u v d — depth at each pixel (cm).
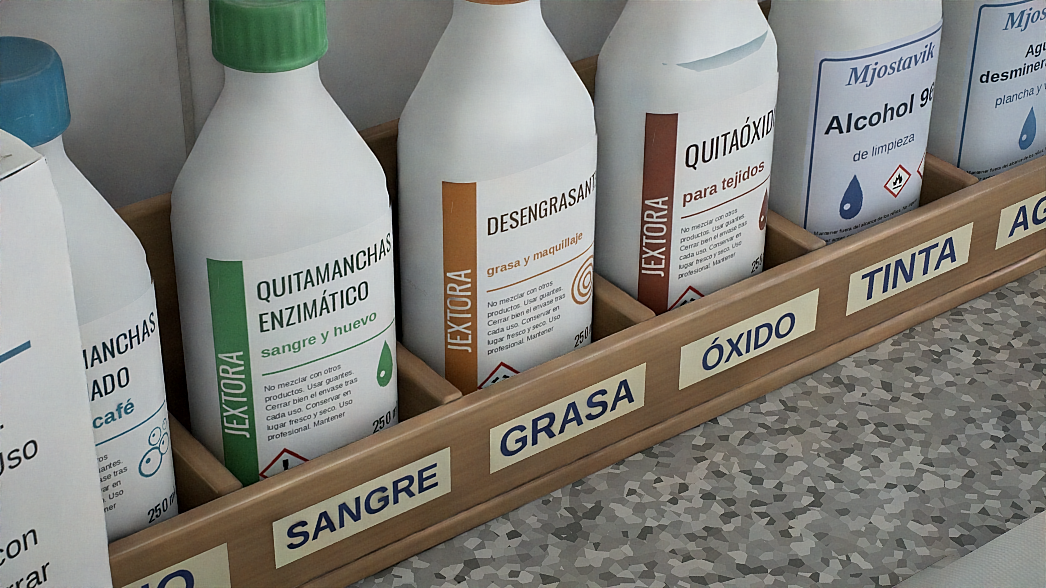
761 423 63.3
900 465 61.4
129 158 58.9
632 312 60.4
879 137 64.8
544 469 59.3
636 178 60.0
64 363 38.1
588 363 58.4
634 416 60.8
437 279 56.9
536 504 59.6
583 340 60.6
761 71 60.1
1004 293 70.0
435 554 57.6
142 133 58.8
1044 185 69.0
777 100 64.5
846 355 66.2
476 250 56.1
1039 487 60.5
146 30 57.4
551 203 56.8
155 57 57.9
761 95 60.5
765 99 60.7
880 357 66.5
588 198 58.0
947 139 69.1
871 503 59.8
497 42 54.2
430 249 56.6
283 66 49.7
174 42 58.2
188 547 51.9
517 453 58.1
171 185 60.3
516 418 57.4
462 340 57.6
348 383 54.9
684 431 62.7
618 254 61.8
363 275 53.6
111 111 57.8
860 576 56.9
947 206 66.2
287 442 54.7
